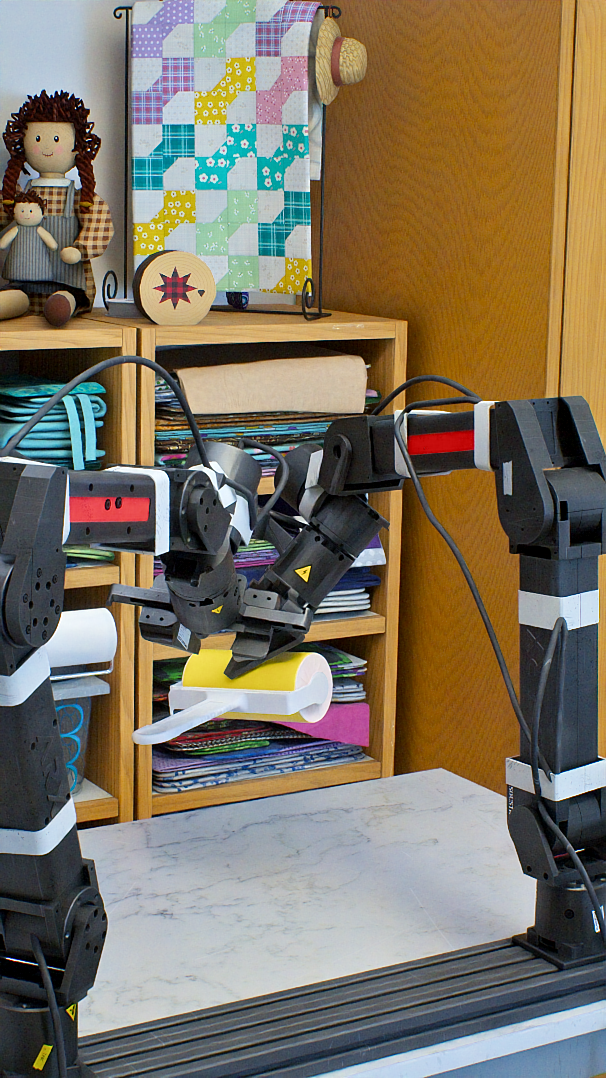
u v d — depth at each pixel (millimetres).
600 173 2413
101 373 2479
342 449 1806
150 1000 1629
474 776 2623
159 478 1461
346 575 2665
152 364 1464
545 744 1639
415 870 1943
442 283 2601
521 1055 1604
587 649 1639
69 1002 1379
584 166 2400
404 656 2746
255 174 2624
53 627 1305
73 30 2693
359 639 2754
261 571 2575
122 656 2494
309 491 1869
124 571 2476
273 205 2620
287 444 2600
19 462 1339
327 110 2810
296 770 2680
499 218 2484
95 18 2706
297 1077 1490
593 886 1641
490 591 2561
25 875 1372
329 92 2562
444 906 1850
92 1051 1464
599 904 1645
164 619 1665
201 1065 1445
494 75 2471
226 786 2609
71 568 2456
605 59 2388
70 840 1387
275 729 2666
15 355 2697
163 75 2623
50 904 1372
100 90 2728
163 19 2612
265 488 2561
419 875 1929
